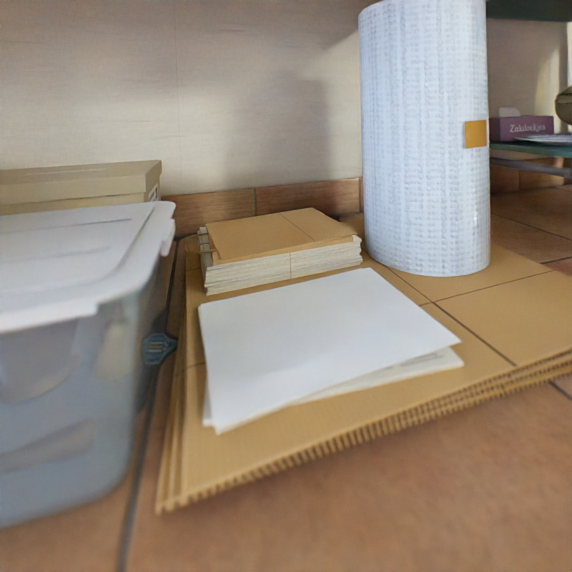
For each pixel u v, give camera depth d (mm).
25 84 796
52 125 813
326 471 304
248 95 950
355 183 1042
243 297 521
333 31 1021
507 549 251
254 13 951
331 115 1023
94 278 290
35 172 648
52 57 811
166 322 528
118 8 850
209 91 919
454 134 573
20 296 270
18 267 316
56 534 269
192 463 289
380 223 638
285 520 271
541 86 1270
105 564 250
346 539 259
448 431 337
